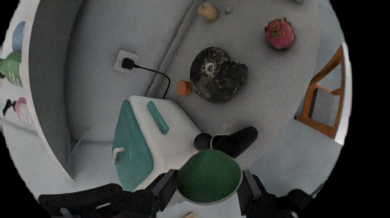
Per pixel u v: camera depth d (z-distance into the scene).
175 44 0.488
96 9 0.264
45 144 0.124
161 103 0.382
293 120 0.572
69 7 0.143
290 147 0.523
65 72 0.308
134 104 0.315
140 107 0.305
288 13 0.152
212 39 0.371
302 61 0.141
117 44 0.387
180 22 0.466
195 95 0.396
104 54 0.379
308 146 0.357
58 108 0.259
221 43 0.341
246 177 0.051
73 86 0.357
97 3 0.252
